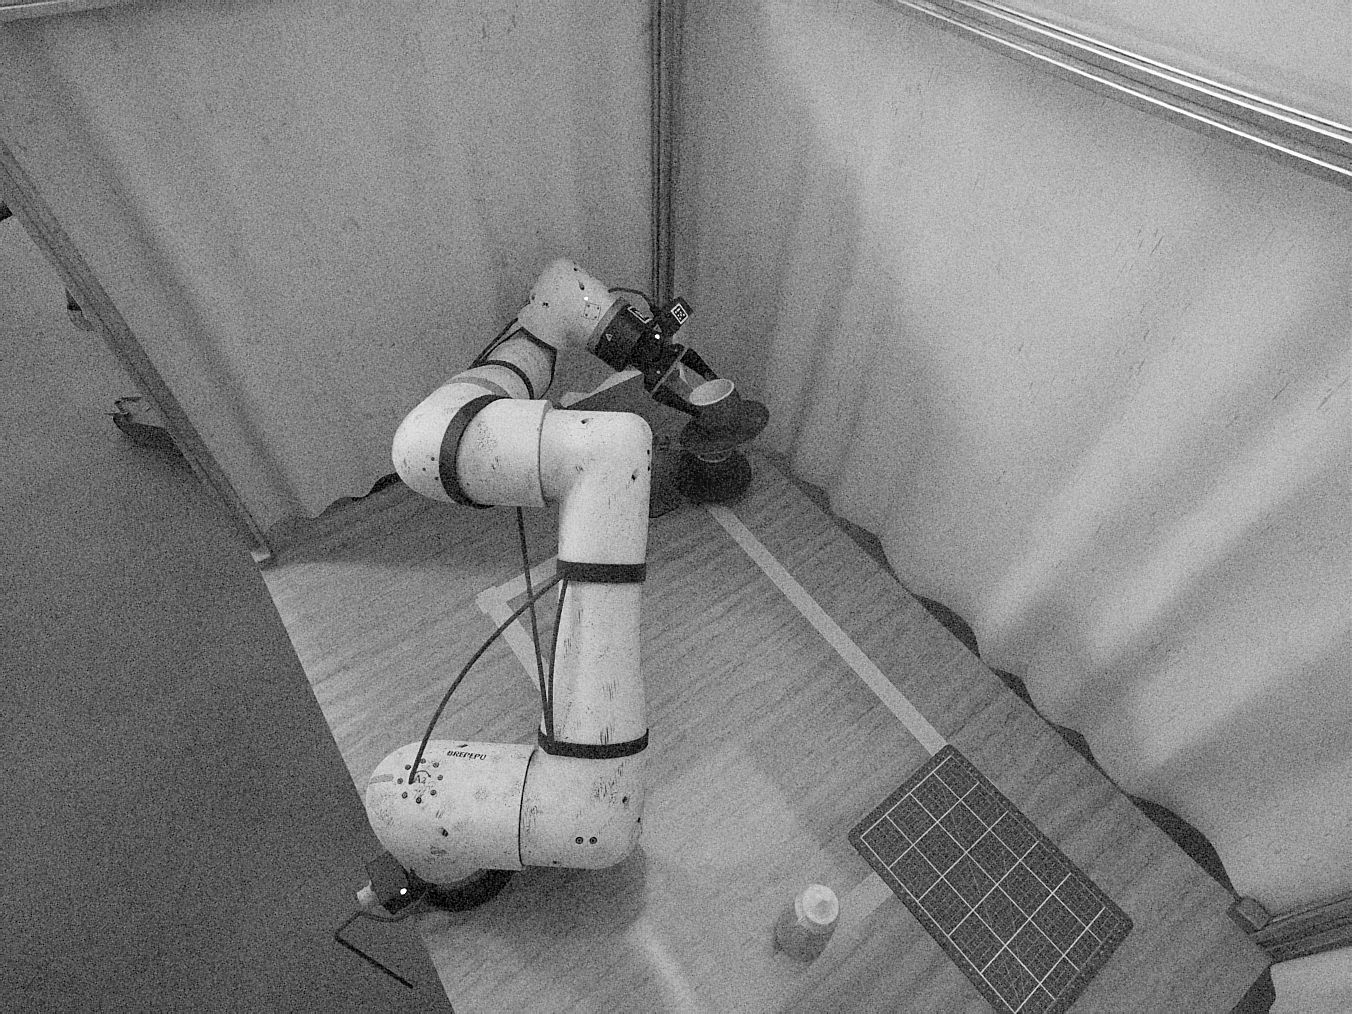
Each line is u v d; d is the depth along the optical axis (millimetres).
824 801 1087
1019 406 973
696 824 1064
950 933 981
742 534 1388
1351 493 711
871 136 993
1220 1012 938
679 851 1041
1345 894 876
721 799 1086
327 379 1244
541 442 847
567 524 860
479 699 1177
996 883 1019
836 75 981
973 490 1100
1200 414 781
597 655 846
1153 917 1000
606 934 976
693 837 1053
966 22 767
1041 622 1101
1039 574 1058
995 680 1210
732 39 1111
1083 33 702
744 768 1115
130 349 996
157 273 1010
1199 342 761
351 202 1081
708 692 1191
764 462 1502
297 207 1053
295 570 1324
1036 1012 929
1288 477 739
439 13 994
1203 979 959
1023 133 813
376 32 982
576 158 1247
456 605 1284
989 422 1020
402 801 833
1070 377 892
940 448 1130
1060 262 845
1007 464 1032
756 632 1260
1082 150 776
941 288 994
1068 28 710
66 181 897
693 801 1084
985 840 1053
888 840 1051
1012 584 1135
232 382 1152
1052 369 911
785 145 1121
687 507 1427
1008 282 914
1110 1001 941
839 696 1189
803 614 1283
